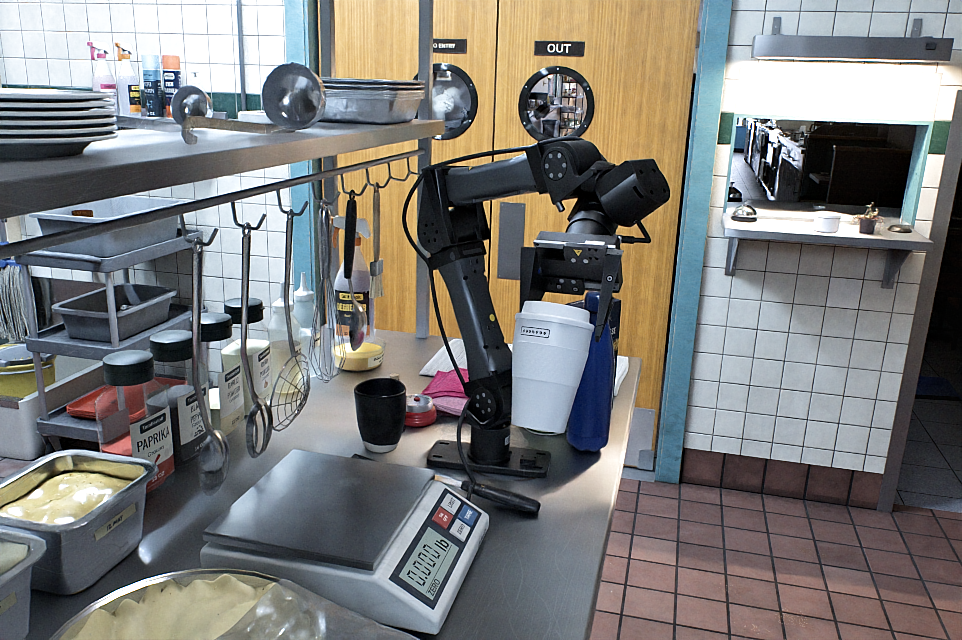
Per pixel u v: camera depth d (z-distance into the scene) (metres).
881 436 2.933
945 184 2.659
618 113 2.906
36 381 3.053
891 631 2.337
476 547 0.997
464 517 1.017
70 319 3.031
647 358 3.125
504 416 1.202
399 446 1.313
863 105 2.660
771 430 3.027
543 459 1.259
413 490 1.002
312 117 1.263
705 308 2.965
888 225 2.737
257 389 1.381
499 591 0.949
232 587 0.799
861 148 6.250
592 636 2.276
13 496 0.961
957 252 4.397
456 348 1.776
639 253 3.023
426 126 1.627
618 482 1.248
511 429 1.390
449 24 2.969
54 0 3.280
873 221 2.575
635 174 0.959
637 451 3.238
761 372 2.978
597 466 1.266
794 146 8.587
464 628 0.883
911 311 2.793
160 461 1.132
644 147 2.916
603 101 2.908
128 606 0.766
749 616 2.383
